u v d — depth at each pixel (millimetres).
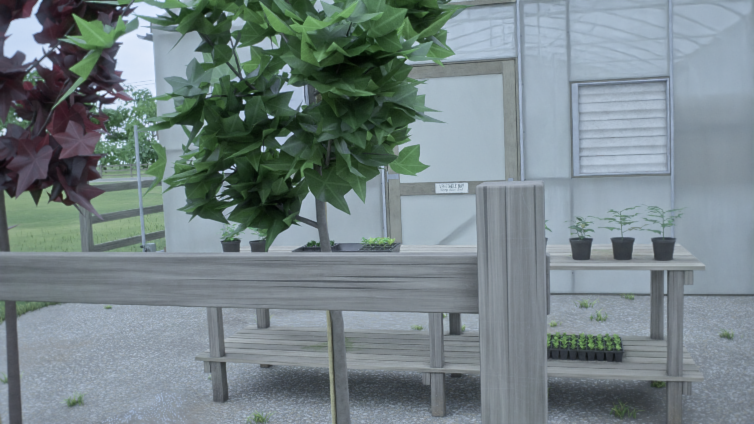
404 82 1361
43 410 3662
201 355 3737
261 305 1112
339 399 1487
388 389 3820
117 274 1179
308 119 1332
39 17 1753
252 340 4006
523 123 5957
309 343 3897
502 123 6017
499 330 922
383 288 1054
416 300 1042
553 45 5825
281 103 1340
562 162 5903
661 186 5709
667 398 3108
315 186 1300
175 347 4836
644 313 5224
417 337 3930
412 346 3754
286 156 1336
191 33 6704
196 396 3820
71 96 1556
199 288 1139
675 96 5609
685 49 5552
